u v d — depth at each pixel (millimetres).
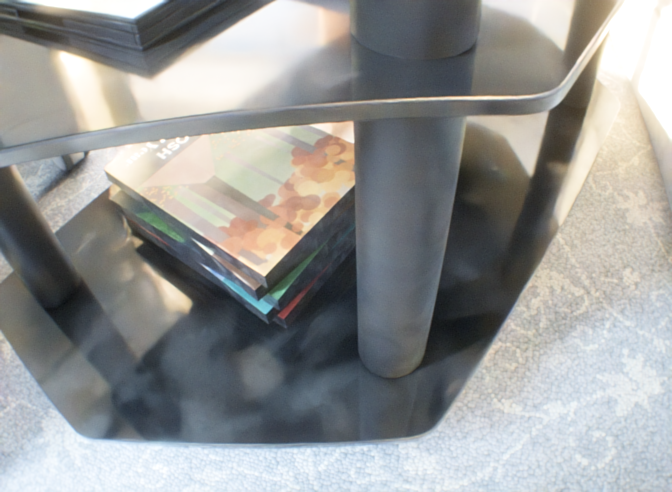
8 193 307
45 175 644
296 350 368
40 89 171
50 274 370
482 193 458
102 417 335
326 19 185
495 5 194
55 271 374
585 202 571
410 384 348
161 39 184
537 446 399
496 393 433
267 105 150
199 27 188
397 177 207
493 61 163
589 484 372
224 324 383
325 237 371
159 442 325
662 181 593
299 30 180
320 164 385
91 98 161
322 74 159
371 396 344
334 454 406
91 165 648
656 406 408
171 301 397
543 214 440
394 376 349
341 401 342
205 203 365
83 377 355
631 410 409
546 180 467
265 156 393
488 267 407
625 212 560
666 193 579
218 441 326
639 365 437
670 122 577
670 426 394
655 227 544
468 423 417
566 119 528
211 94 156
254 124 153
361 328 325
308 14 189
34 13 223
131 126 149
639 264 511
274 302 351
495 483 382
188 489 387
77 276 408
